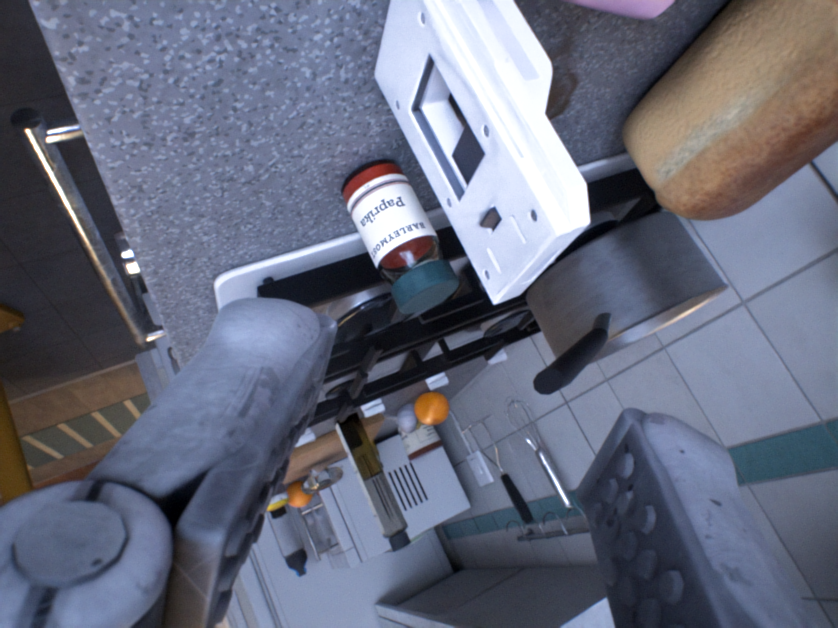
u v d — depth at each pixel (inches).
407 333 25.91
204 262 14.90
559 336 23.07
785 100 13.43
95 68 8.63
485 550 68.18
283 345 2.46
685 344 30.92
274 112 11.13
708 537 2.22
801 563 28.97
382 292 19.94
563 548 50.81
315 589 74.54
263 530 75.74
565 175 7.91
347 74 11.07
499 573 63.62
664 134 16.07
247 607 94.70
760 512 30.19
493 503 61.35
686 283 20.91
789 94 13.32
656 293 20.77
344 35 10.18
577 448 43.53
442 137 10.47
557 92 15.01
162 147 10.66
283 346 2.45
